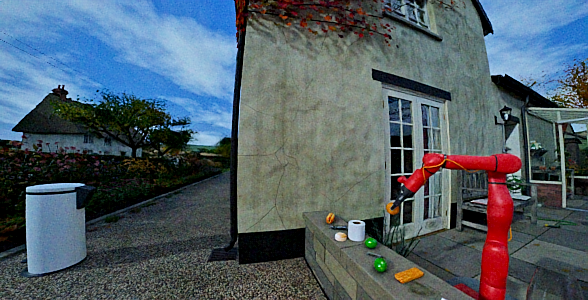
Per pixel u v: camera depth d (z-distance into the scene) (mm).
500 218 580
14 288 722
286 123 1523
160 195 3745
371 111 1806
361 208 1710
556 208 2593
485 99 2659
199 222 2273
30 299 684
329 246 962
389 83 1911
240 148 1399
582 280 902
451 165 665
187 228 2023
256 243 1392
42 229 897
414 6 2352
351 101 1735
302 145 1556
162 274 1106
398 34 2031
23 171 1511
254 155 1429
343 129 1688
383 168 1816
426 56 2178
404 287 519
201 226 2132
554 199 2720
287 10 1581
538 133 3570
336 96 1686
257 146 1440
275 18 1540
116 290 884
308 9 1652
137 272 1085
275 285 1104
